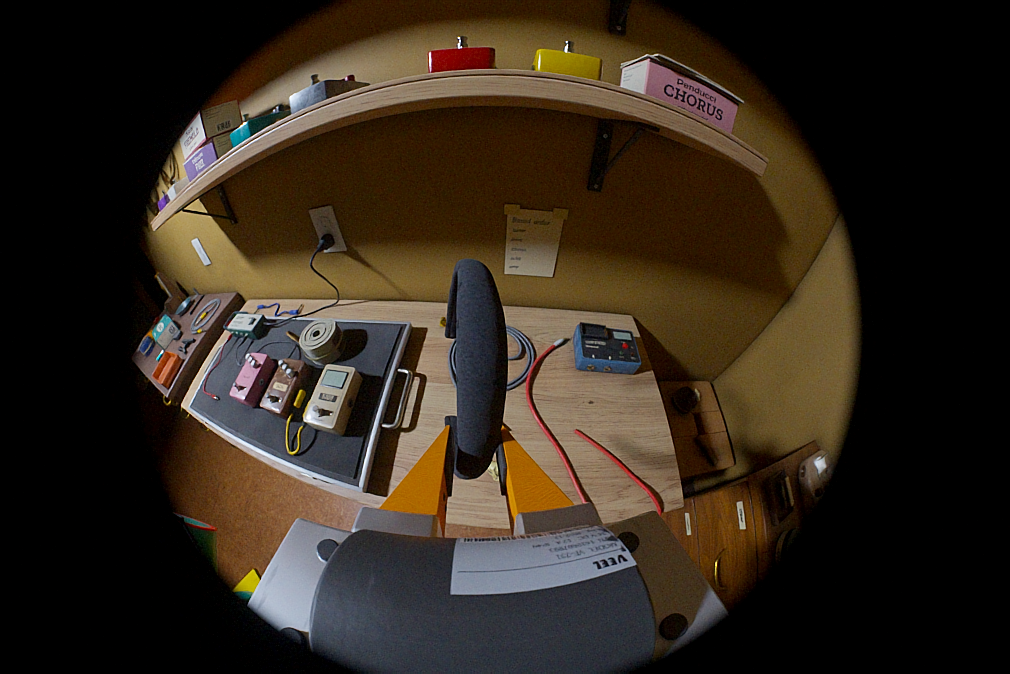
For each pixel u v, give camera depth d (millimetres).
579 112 239
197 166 164
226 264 498
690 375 787
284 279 553
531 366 461
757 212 300
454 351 483
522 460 94
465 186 381
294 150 297
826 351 276
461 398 100
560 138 305
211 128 133
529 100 171
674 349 671
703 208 339
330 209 402
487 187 381
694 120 133
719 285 466
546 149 322
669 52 149
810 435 285
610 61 193
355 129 291
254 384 336
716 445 597
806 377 348
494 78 141
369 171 354
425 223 439
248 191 339
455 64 146
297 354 429
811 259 310
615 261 469
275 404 309
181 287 573
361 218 427
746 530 228
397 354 444
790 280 388
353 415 353
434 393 426
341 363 420
